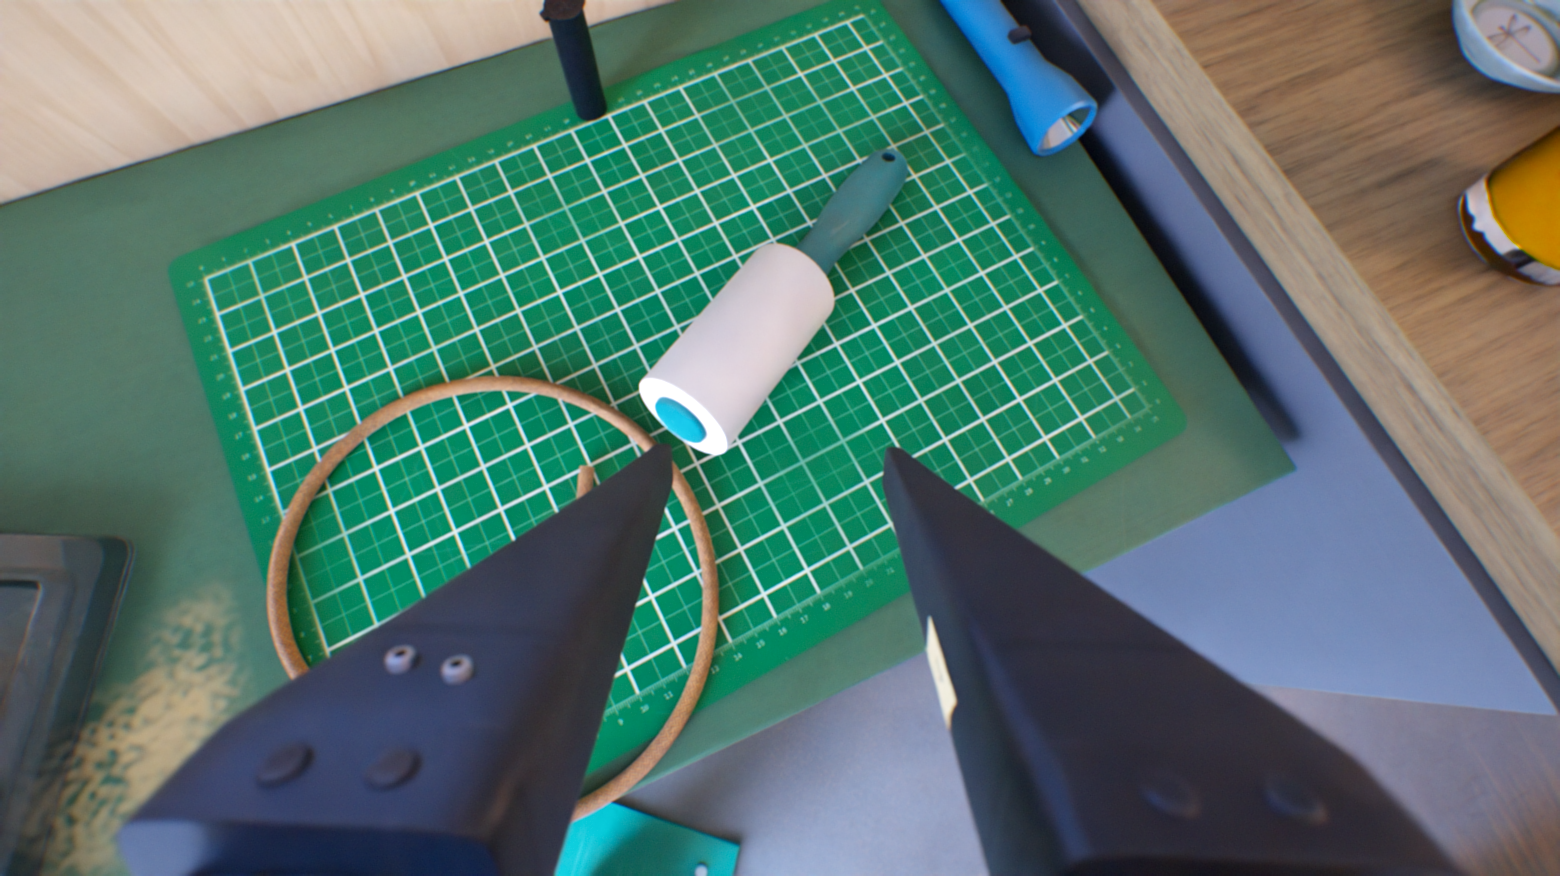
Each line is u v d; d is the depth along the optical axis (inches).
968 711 3.34
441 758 2.58
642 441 13.58
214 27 13.84
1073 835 2.31
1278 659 18.15
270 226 15.09
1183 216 15.74
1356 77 14.47
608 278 14.95
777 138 16.20
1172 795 2.39
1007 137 16.59
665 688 12.51
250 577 12.98
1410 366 12.78
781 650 12.77
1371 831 2.29
